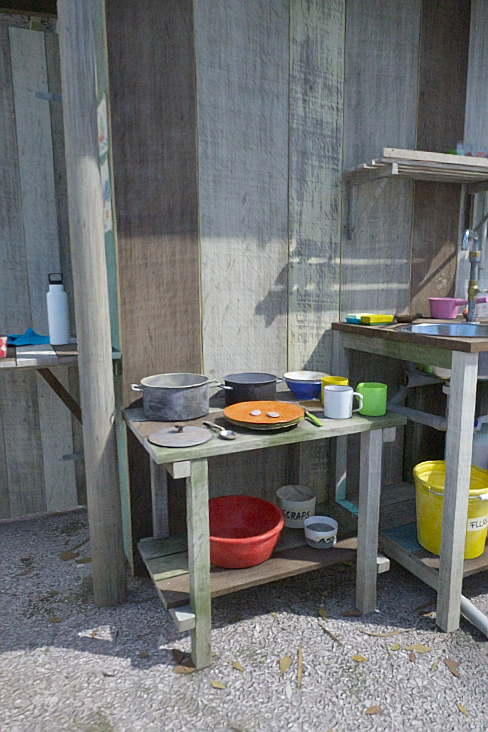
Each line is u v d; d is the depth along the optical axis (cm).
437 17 198.5
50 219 217.3
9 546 209.3
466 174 193.5
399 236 207.5
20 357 163.3
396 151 170.1
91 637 156.0
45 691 135.7
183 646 151.7
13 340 204.4
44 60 207.2
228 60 168.7
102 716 127.8
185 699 132.7
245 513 182.3
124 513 190.9
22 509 231.1
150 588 180.1
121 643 153.3
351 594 175.3
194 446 133.2
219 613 166.4
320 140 186.6
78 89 143.2
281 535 177.4
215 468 190.1
